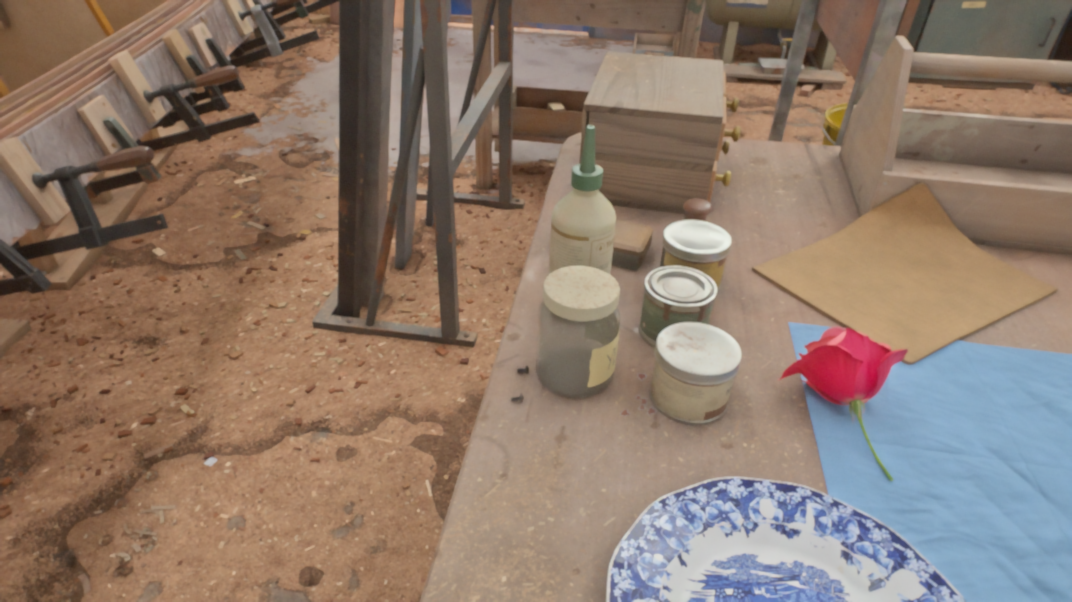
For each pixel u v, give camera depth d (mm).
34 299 2043
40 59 1789
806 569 538
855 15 1535
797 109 3475
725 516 563
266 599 1335
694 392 646
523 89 2781
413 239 2403
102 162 1264
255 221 2475
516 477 612
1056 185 1079
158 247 2322
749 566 539
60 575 1371
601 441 649
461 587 528
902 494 608
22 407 1722
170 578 1367
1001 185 904
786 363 744
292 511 1494
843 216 1008
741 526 559
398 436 1671
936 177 919
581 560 548
